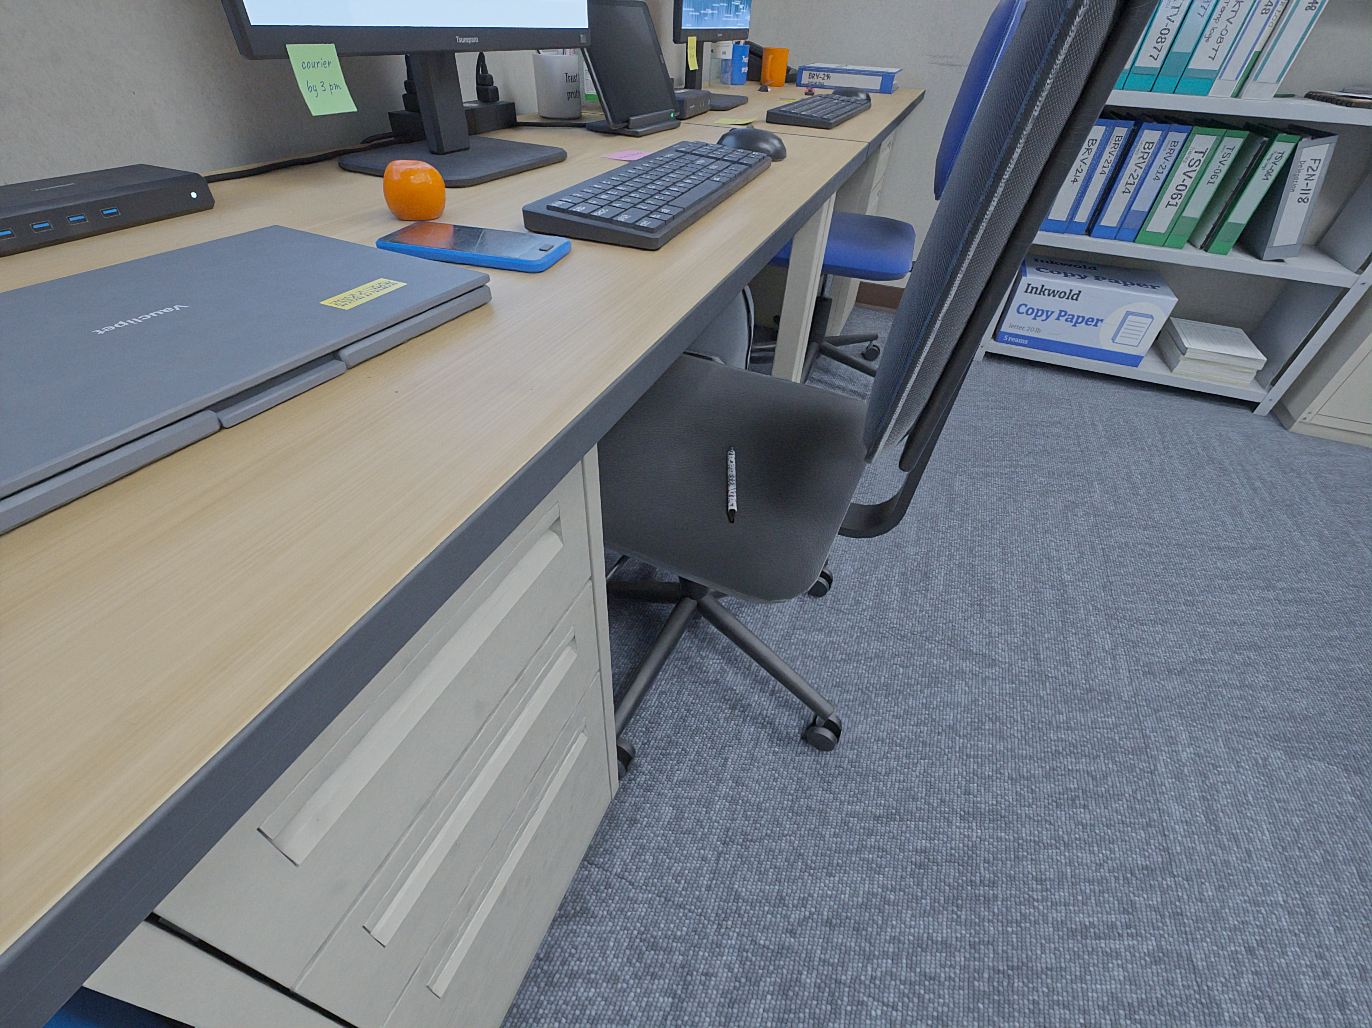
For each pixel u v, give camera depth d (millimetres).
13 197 456
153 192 511
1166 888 822
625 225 516
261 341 308
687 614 1003
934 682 1065
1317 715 1045
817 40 1996
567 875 773
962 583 1258
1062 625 1180
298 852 296
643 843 839
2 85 533
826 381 1937
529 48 756
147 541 222
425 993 472
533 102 1191
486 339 367
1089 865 841
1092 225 1809
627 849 832
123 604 199
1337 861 859
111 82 600
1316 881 837
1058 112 335
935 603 1211
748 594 633
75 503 237
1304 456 1703
